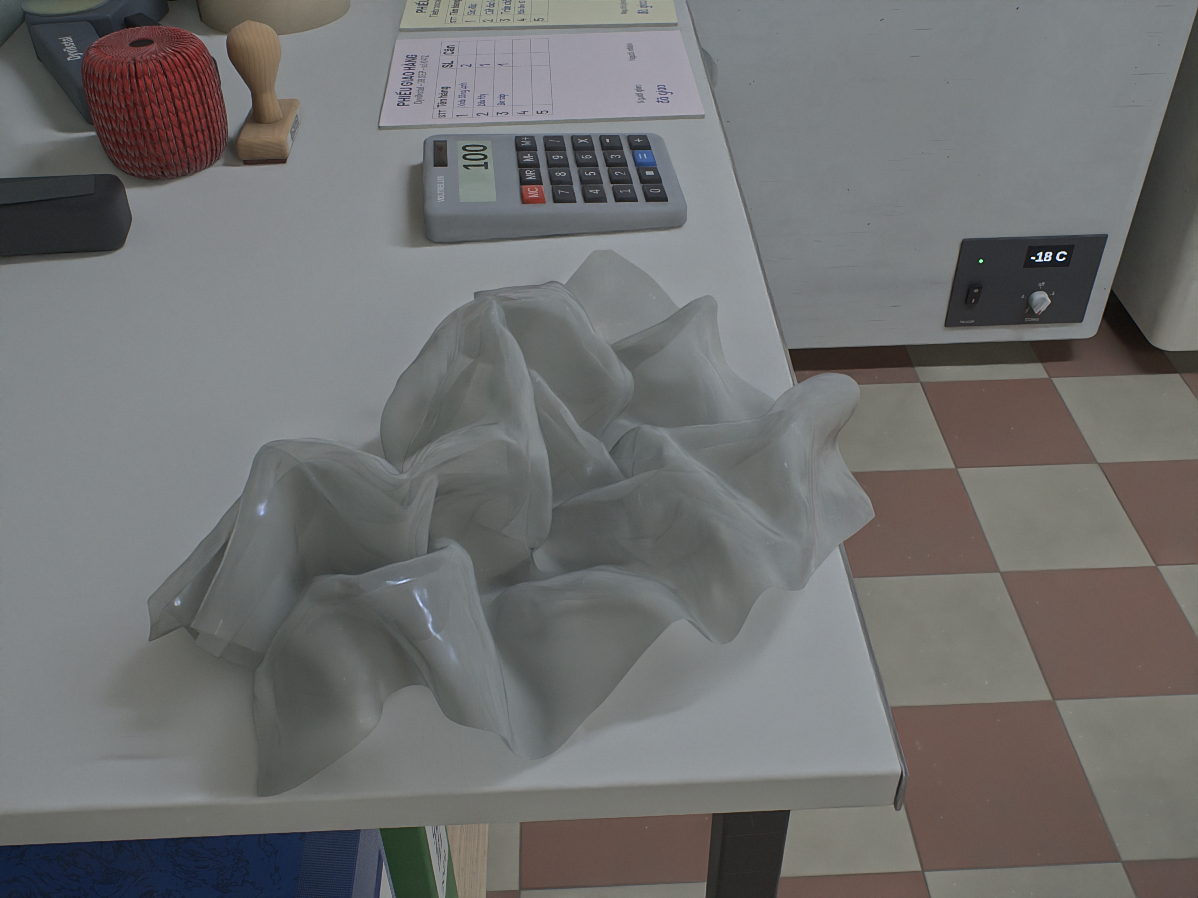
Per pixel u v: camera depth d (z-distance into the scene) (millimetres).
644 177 666
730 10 1444
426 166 670
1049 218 1650
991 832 1208
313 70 830
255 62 692
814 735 390
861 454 1673
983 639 1407
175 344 570
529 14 903
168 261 630
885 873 1176
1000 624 1425
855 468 1650
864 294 1718
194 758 386
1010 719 1316
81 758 386
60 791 377
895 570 1496
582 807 383
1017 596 1460
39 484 492
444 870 851
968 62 1500
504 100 780
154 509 479
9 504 482
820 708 399
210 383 545
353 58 847
